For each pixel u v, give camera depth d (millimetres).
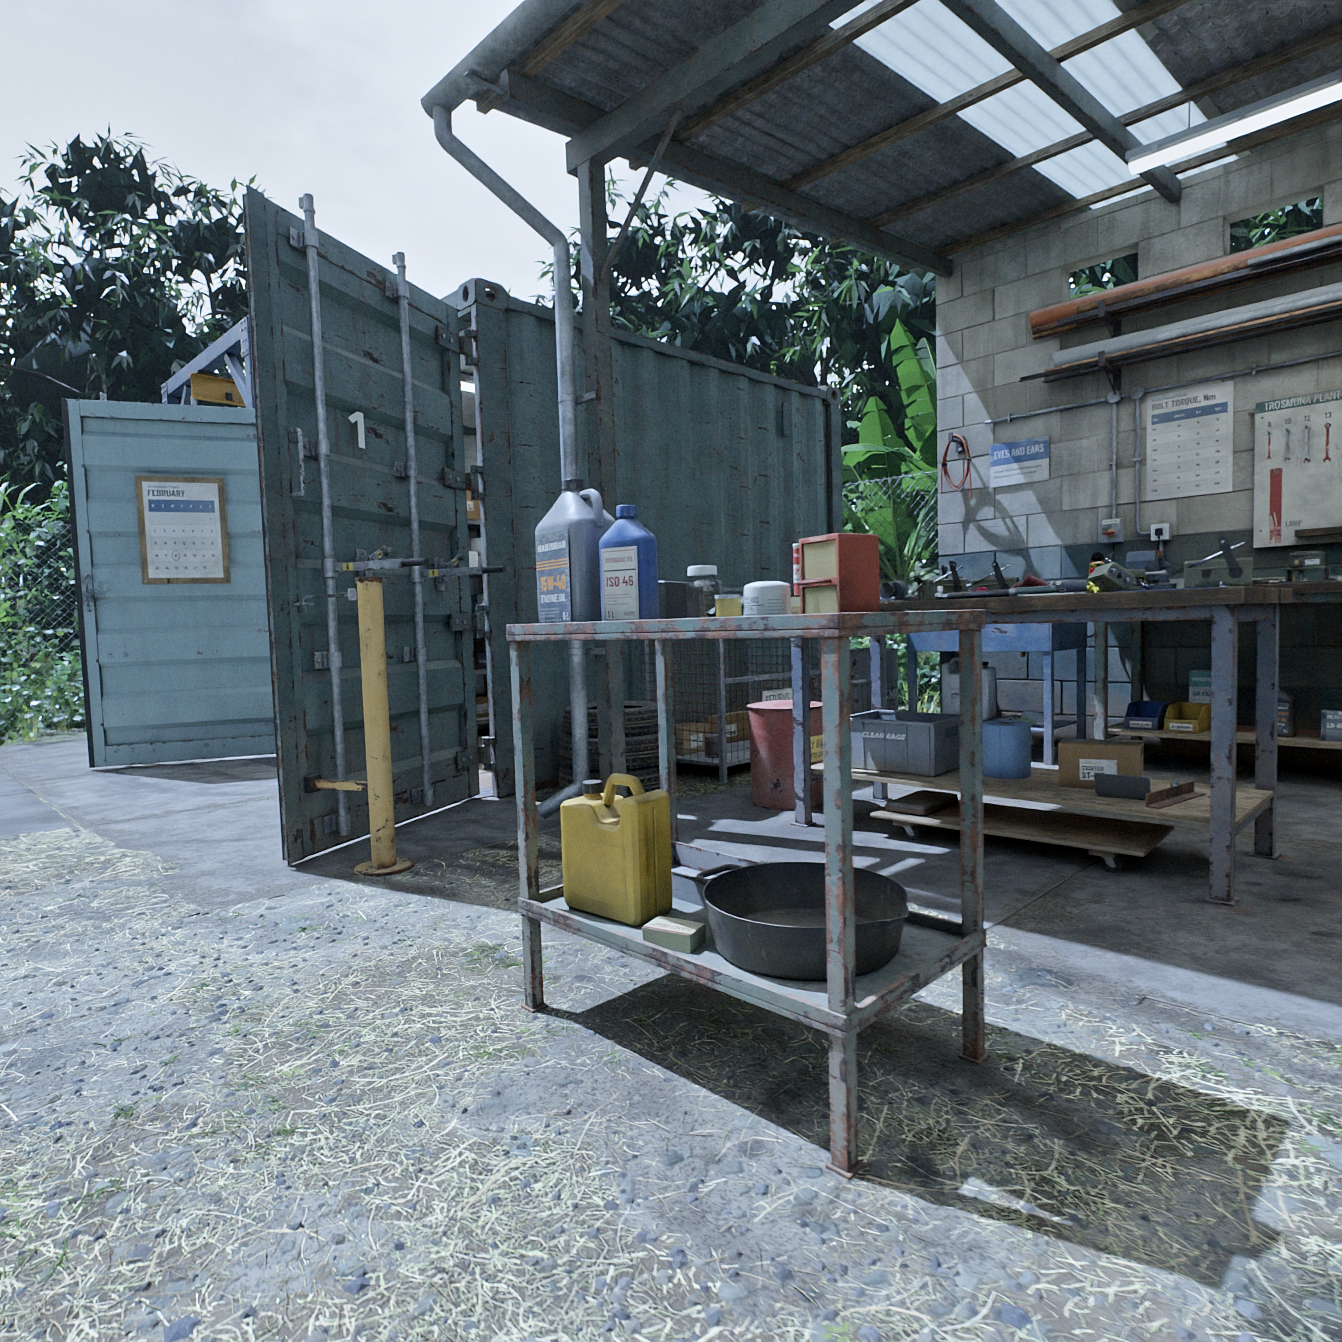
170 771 5096
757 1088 1457
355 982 1942
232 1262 1090
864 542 1256
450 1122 1384
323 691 3051
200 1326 990
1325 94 3233
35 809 4062
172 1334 975
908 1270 1042
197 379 6576
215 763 5363
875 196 4376
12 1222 1178
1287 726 3822
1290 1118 1326
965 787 1498
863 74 3288
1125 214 4571
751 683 5340
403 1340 962
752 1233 1113
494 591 3967
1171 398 4468
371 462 3351
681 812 3573
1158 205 4457
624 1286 1028
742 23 2646
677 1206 1169
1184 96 3570
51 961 2136
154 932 2317
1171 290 4275
